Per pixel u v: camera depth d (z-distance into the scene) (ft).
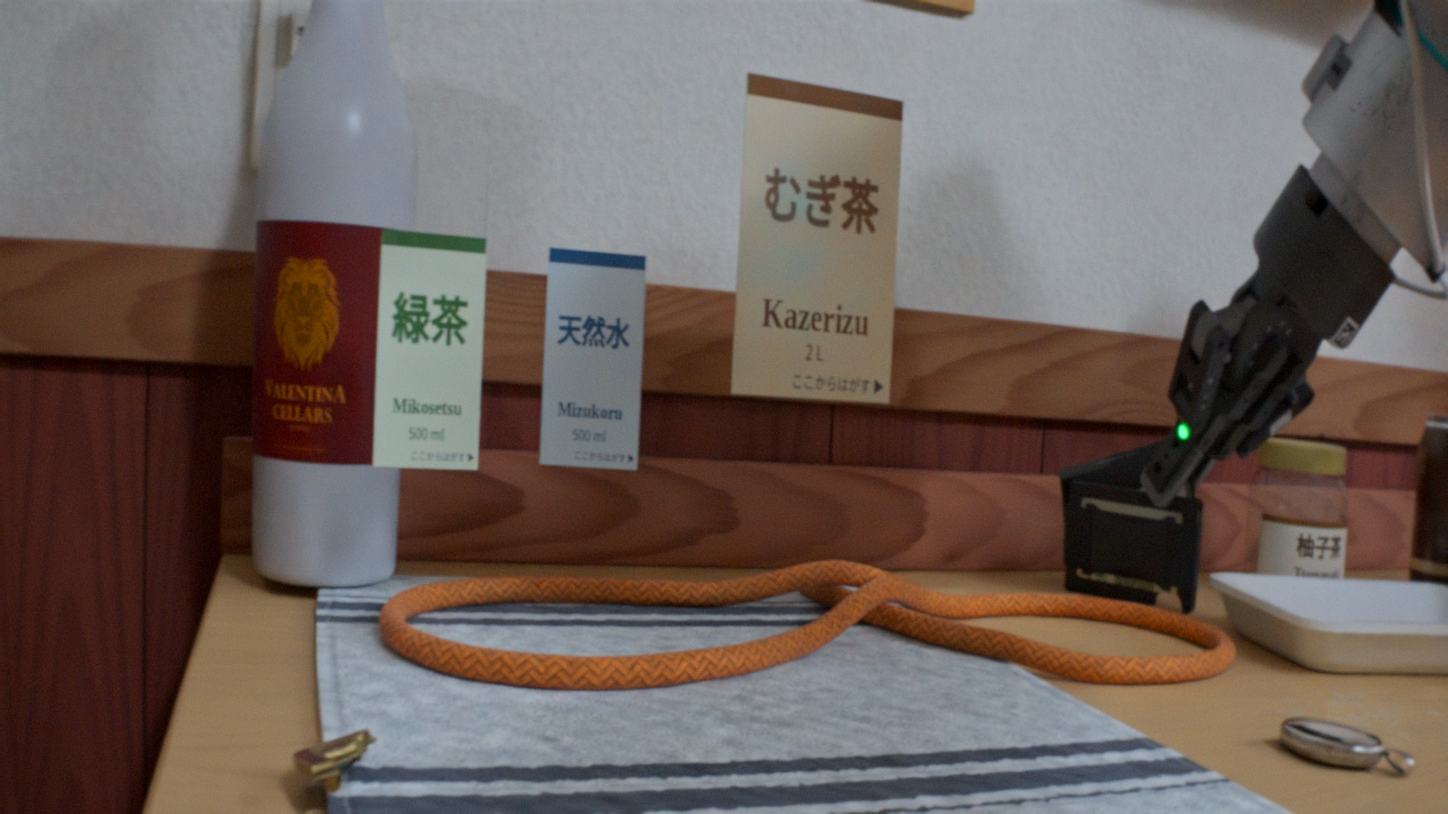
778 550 2.557
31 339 2.070
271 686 1.494
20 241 2.052
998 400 2.720
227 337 2.190
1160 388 2.866
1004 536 2.732
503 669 1.533
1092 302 2.857
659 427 2.506
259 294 1.934
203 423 2.215
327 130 1.882
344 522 1.933
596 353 1.981
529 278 2.368
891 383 2.632
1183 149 2.920
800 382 2.100
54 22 2.097
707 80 2.519
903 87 2.664
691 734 1.431
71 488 2.140
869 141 2.123
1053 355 2.761
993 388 2.714
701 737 1.423
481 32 2.364
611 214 2.472
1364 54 2.049
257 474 1.950
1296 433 3.022
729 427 2.555
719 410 2.545
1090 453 2.849
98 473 2.156
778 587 2.088
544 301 2.380
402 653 1.609
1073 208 2.824
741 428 2.563
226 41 2.207
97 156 2.142
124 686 2.192
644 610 2.023
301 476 1.909
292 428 1.906
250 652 1.624
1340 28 3.077
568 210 2.443
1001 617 2.269
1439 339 3.270
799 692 1.635
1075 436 2.832
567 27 2.419
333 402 1.911
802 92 2.068
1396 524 3.153
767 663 1.716
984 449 2.754
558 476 2.397
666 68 2.490
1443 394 3.208
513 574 2.287
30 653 2.129
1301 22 3.029
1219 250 2.975
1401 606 2.323
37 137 2.102
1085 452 2.844
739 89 2.543
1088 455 2.848
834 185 2.102
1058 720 1.589
